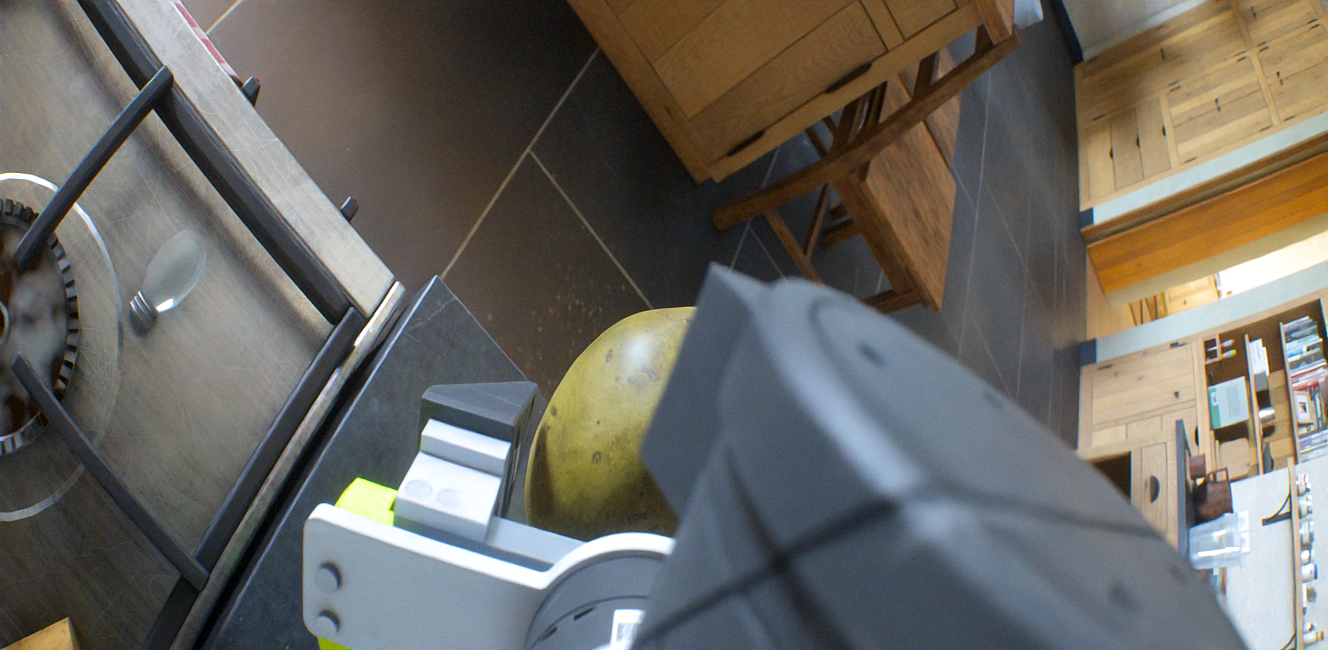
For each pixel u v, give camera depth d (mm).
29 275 234
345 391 380
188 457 295
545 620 140
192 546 288
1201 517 2263
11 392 222
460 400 180
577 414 226
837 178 1627
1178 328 3602
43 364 235
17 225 232
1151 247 4462
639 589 136
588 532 218
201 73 316
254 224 303
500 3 1550
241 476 279
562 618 136
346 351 324
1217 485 2218
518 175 1501
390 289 373
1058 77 5259
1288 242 3757
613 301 1614
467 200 1405
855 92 1442
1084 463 72
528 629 150
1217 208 3982
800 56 1450
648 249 1719
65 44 272
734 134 1660
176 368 298
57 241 244
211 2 1098
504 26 1547
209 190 322
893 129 1471
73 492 252
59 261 242
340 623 150
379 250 1258
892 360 59
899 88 1799
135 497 238
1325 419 2548
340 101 1251
